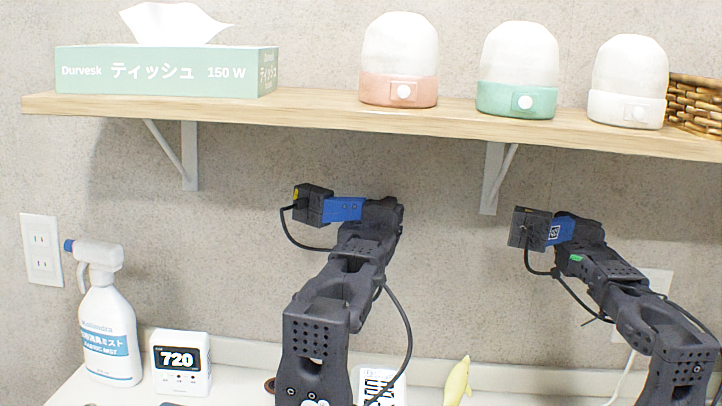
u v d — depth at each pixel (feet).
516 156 2.341
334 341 1.396
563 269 1.969
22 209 2.657
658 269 2.398
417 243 2.493
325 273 1.704
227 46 1.892
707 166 2.260
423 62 1.766
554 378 2.562
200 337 2.396
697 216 2.326
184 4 1.957
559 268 2.007
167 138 2.472
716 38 2.105
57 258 2.689
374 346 2.660
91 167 2.550
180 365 2.379
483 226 2.441
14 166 2.594
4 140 2.560
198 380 2.406
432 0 2.197
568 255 1.933
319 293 1.626
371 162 2.411
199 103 1.741
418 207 2.446
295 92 2.114
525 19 2.180
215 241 2.589
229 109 1.737
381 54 1.761
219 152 2.466
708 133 1.701
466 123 1.678
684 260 2.389
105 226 2.629
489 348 2.605
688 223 2.340
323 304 1.504
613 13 2.132
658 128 1.751
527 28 1.700
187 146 2.450
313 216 2.086
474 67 2.256
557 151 2.316
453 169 2.384
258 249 2.578
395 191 2.436
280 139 2.422
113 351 2.384
